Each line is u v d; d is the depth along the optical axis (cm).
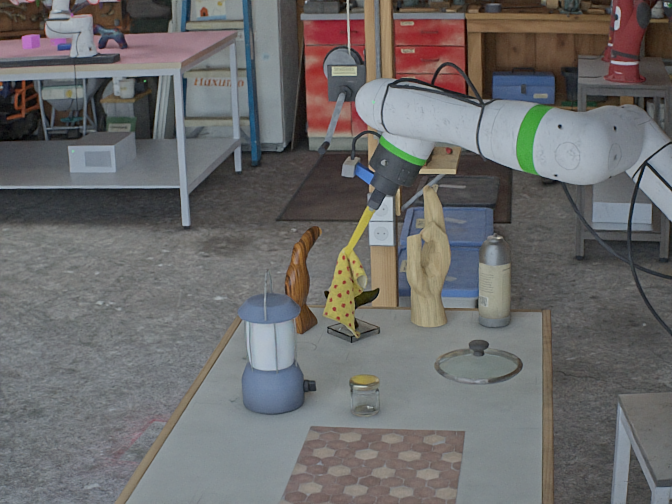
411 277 262.0
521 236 629.4
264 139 827.2
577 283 555.8
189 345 497.3
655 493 192.9
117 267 600.1
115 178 680.3
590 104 813.1
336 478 201.5
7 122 861.6
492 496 193.6
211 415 227.0
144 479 202.6
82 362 482.0
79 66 641.8
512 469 202.2
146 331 513.9
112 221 681.5
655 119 651.9
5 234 664.0
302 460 208.2
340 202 702.0
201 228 661.8
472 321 270.2
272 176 769.6
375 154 249.5
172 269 594.4
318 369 246.9
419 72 808.0
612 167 210.2
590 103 816.7
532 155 213.0
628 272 568.3
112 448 407.3
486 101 222.1
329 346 258.7
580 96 566.1
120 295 559.4
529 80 815.6
